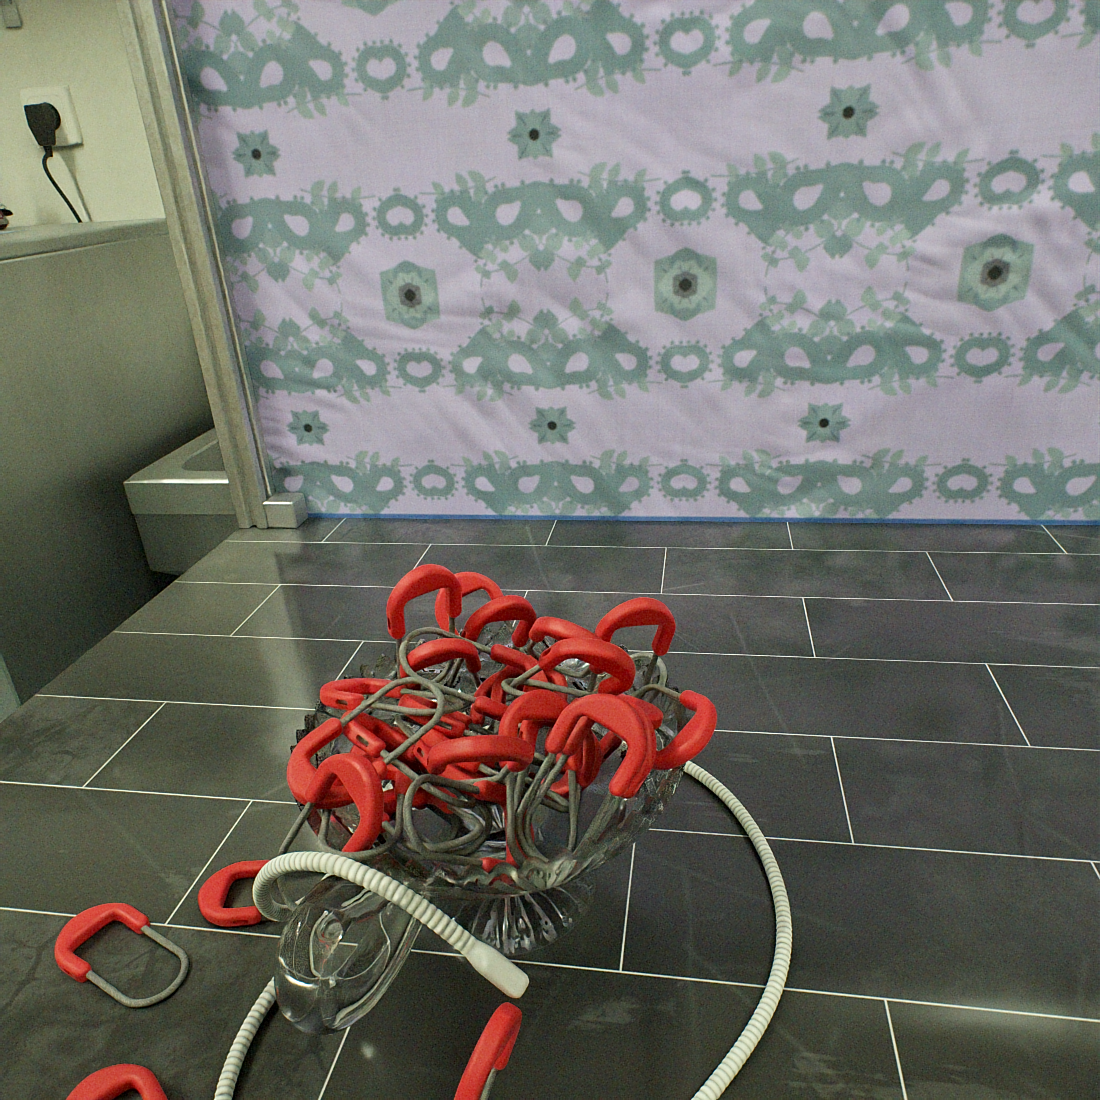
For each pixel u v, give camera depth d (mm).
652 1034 324
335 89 660
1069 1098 294
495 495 787
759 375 701
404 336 736
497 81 639
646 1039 323
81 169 1339
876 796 434
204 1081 318
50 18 1250
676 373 711
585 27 615
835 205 638
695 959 353
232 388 752
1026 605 597
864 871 390
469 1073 253
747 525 750
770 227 652
